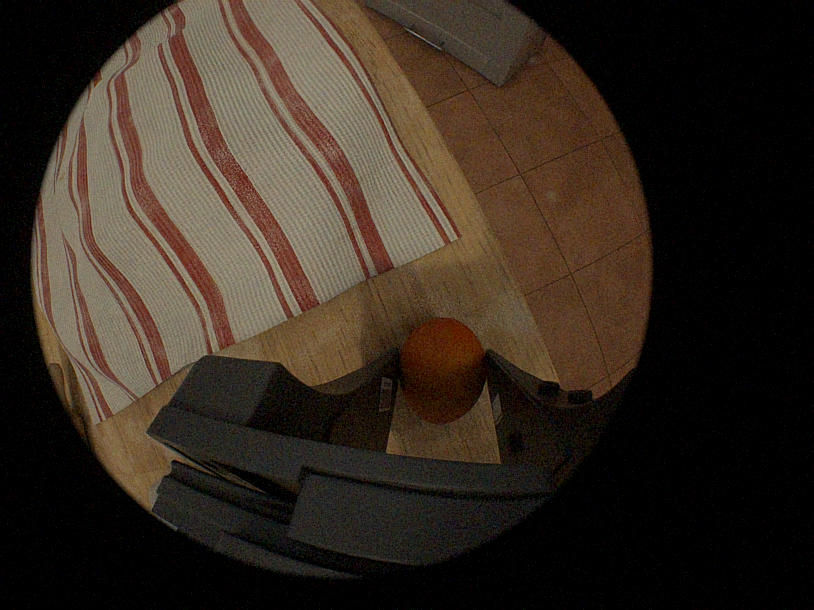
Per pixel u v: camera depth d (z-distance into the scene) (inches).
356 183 6.17
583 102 36.35
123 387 6.89
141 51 8.07
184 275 6.50
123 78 6.66
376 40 7.34
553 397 2.56
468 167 38.80
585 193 35.30
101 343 6.81
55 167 8.03
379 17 44.19
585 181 35.43
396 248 6.55
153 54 6.47
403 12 40.33
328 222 5.97
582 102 36.39
